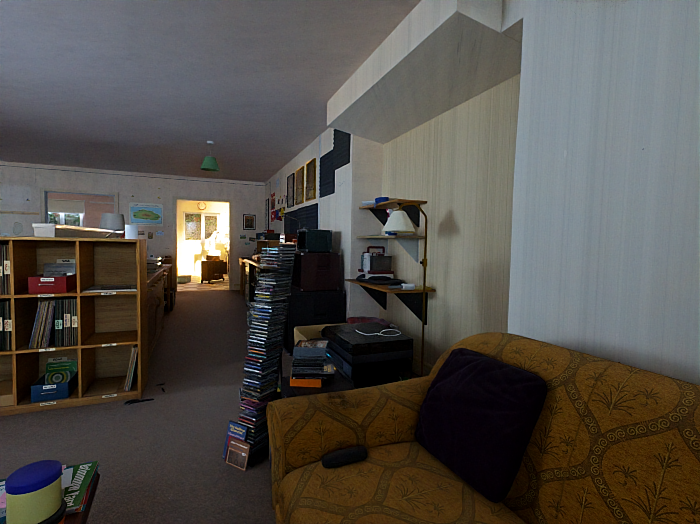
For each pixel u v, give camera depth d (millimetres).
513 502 1173
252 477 1827
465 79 2425
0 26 2503
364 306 3948
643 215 1325
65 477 1038
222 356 3700
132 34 2540
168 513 1586
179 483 1777
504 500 1204
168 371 3262
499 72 2287
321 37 2515
